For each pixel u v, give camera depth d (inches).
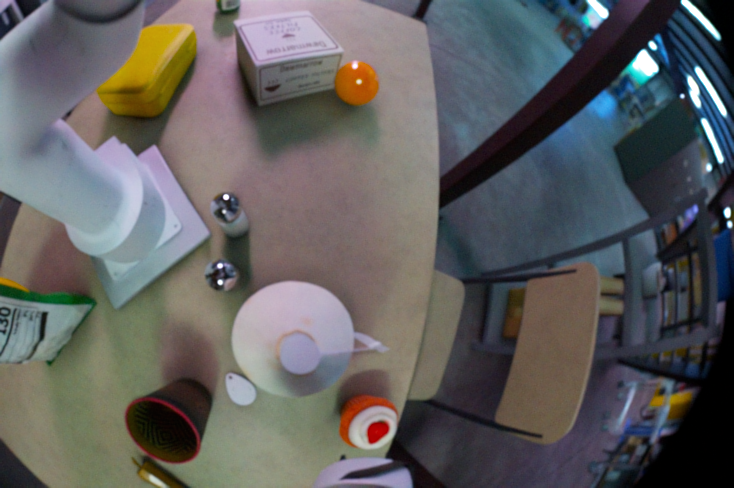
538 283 15.49
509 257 46.23
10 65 2.27
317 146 15.55
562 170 63.49
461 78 70.27
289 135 15.61
